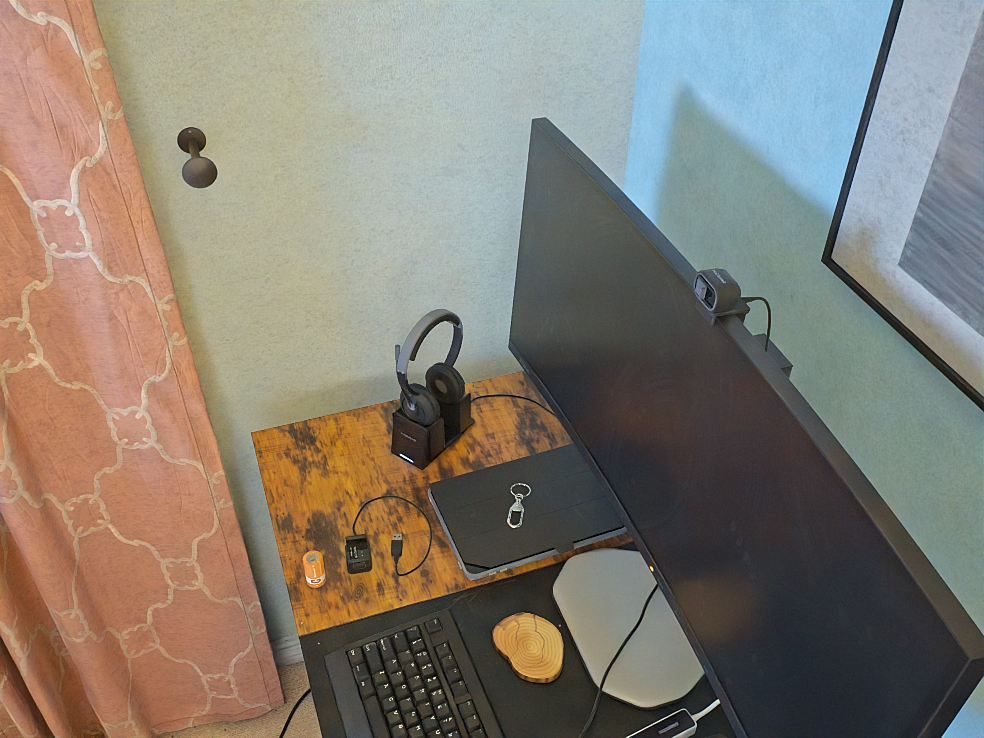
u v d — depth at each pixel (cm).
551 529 134.5
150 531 156.3
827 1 101.9
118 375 134.2
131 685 176.8
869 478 112.5
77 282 123.9
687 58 131.3
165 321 132.2
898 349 102.9
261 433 153.7
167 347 134.7
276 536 137.8
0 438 129.4
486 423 155.8
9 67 104.8
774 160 117.1
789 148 113.7
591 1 136.2
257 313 149.9
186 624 172.7
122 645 171.4
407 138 139.9
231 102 127.9
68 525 149.7
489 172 148.2
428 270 155.9
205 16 120.0
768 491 87.0
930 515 103.7
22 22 102.4
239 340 152.0
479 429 154.7
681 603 107.8
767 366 86.1
